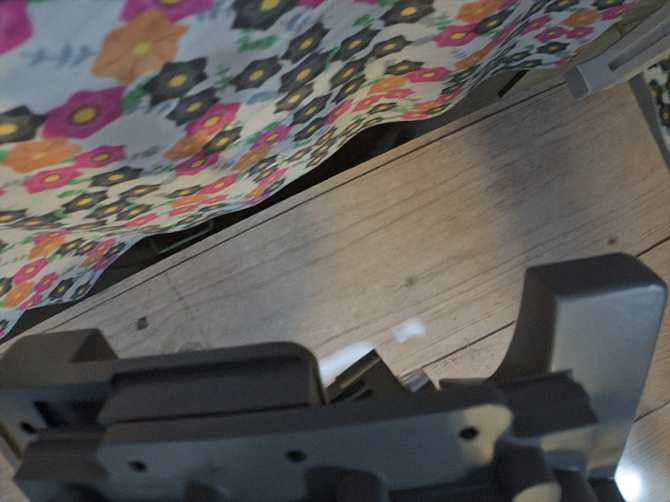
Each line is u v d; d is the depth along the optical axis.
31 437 0.065
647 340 0.067
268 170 0.308
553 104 0.378
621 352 0.068
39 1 0.079
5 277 0.257
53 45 0.093
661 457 0.378
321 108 0.252
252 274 0.382
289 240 0.382
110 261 0.378
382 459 0.050
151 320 0.384
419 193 0.380
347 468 0.051
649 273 0.063
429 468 0.051
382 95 0.302
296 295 0.382
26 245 0.242
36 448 0.057
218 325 0.383
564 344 0.066
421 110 0.352
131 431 0.050
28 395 0.060
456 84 0.303
